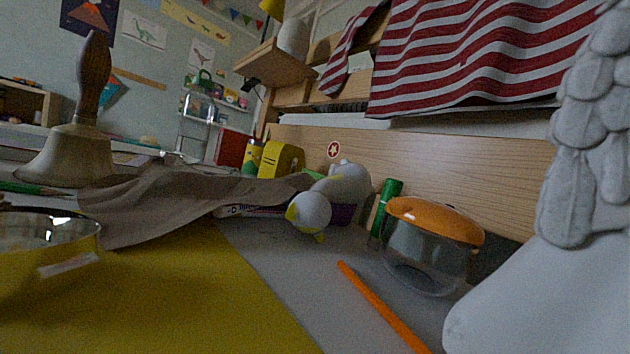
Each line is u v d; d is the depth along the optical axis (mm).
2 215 104
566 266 94
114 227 161
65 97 2398
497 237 1013
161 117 2948
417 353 118
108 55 227
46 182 201
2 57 2099
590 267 91
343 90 506
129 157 343
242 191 267
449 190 302
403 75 363
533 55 248
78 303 96
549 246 101
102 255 130
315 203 219
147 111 2845
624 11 86
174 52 2859
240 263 159
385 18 437
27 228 108
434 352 125
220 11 3008
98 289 106
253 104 3640
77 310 93
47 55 2255
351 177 303
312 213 216
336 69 510
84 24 2349
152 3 2620
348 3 2105
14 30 2101
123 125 2740
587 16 213
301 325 118
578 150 93
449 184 303
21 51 2155
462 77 289
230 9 3076
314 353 102
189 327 98
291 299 137
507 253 979
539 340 91
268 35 3508
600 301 87
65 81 2370
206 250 165
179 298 113
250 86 804
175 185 232
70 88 2403
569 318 89
